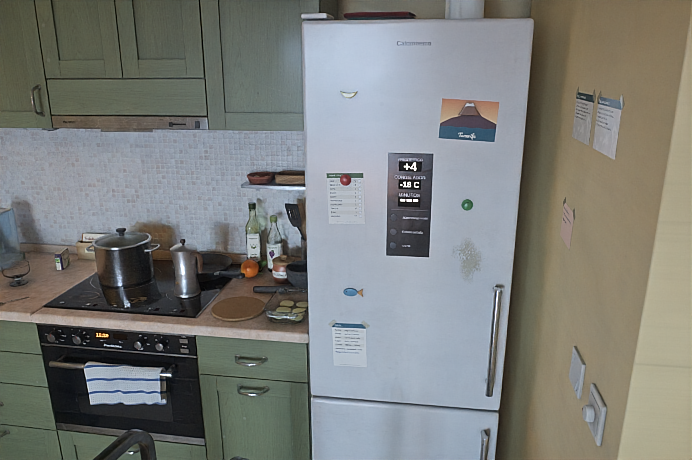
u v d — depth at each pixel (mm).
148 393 1870
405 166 1514
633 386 881
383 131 1498
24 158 2427
